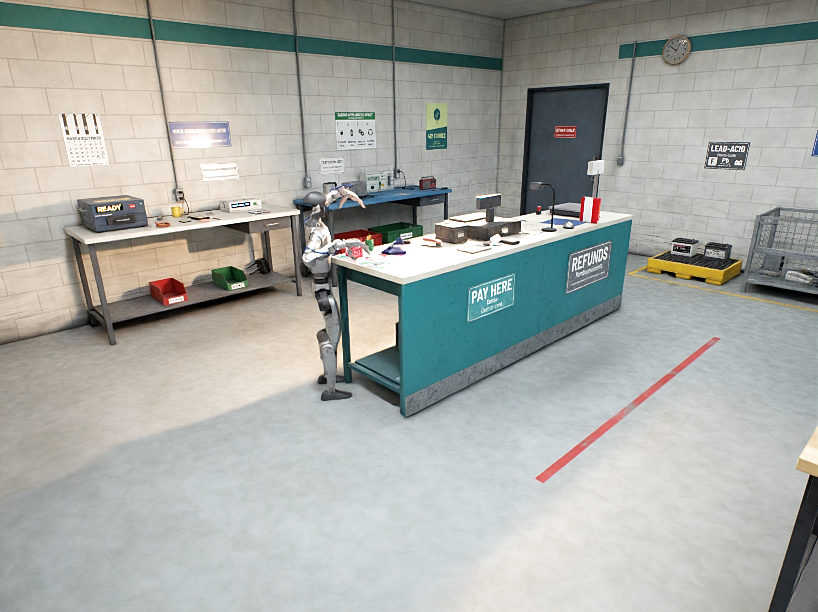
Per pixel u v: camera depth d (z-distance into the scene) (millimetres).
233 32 4961
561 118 7280
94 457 2812
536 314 3875
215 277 5169
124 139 4551
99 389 3542
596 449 2819
